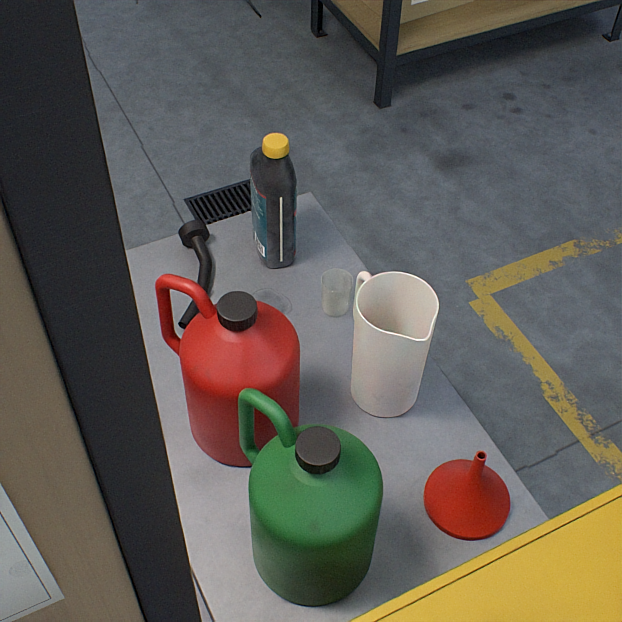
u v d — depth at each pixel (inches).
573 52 131.03
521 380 90.70
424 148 114.95
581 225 106.36
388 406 46.33
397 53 114.78
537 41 132.65
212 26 132.15
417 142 115.71
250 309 39.34
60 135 12.09
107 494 19.28
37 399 16.10
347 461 35.93
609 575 33.63
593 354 93.30
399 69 126.53
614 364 92.52
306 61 127.01
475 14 120.87
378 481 36.80
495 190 110.00
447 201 108.34
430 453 45.99
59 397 16.36
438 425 47.15
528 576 33.49
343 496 35.34
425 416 47.50
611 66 128.97
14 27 10.68
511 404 88.68
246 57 127.13
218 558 41.76
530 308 97.26
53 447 17.38
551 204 108.66
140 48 127.66
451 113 120.11
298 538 35.22
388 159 113.21
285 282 53.56
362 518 35.70
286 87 122.68
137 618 25.06
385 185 109.88
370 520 36.11
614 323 96.26
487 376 90.88
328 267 54.52
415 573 41.62
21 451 16.99
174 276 40.47
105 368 16.14
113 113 117.44
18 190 12.41
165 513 21.12
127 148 112.79
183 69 124.62
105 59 125.54
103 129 115.14
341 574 38.14
